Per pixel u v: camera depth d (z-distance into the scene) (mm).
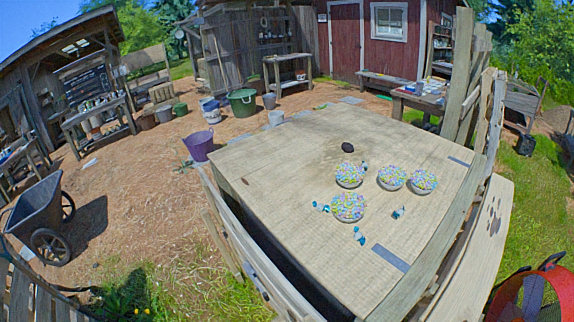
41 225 1026
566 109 2453
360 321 399
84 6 12940
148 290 1204
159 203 2051
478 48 847
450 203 627
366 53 4527
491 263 423
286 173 869
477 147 1459
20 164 3448
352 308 405
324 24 5082
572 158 1482
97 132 3277
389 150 948
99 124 4673
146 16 12347
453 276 443
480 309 323
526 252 985
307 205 711
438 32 3247
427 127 2625
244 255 901
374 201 693
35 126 2555
